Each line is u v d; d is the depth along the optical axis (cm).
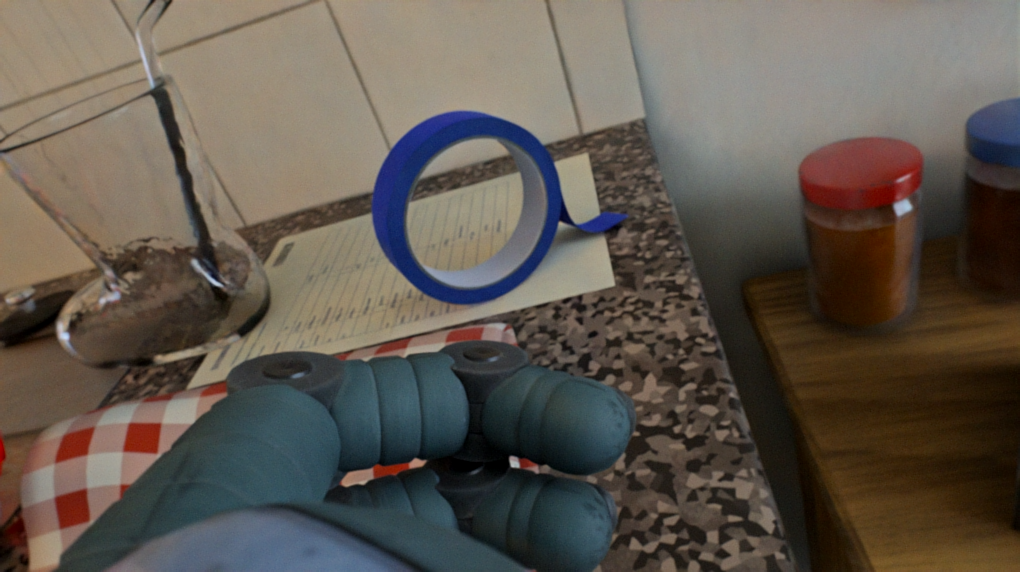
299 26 48.3
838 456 40.5
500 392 9.7
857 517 37.0
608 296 33.4
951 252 52.2
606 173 45.0
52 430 30.3
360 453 9.3
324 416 8.7
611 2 46.3
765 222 56.2
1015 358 42.4
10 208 58.3
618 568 21.2
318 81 50.5
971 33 47.1
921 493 37.0
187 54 49.9
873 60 48.4
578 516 9.4
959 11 46.3
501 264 36.8
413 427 9.4
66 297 54.7
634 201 40.6
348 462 9.3
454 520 9.9
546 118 51.2
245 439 7.3
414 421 9.4
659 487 23.2
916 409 41.5
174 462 6.9
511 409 9.6
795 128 51.6
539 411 9.4
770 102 50.5
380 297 40.3
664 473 23.6
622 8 46.5
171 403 30.7
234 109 52.1
